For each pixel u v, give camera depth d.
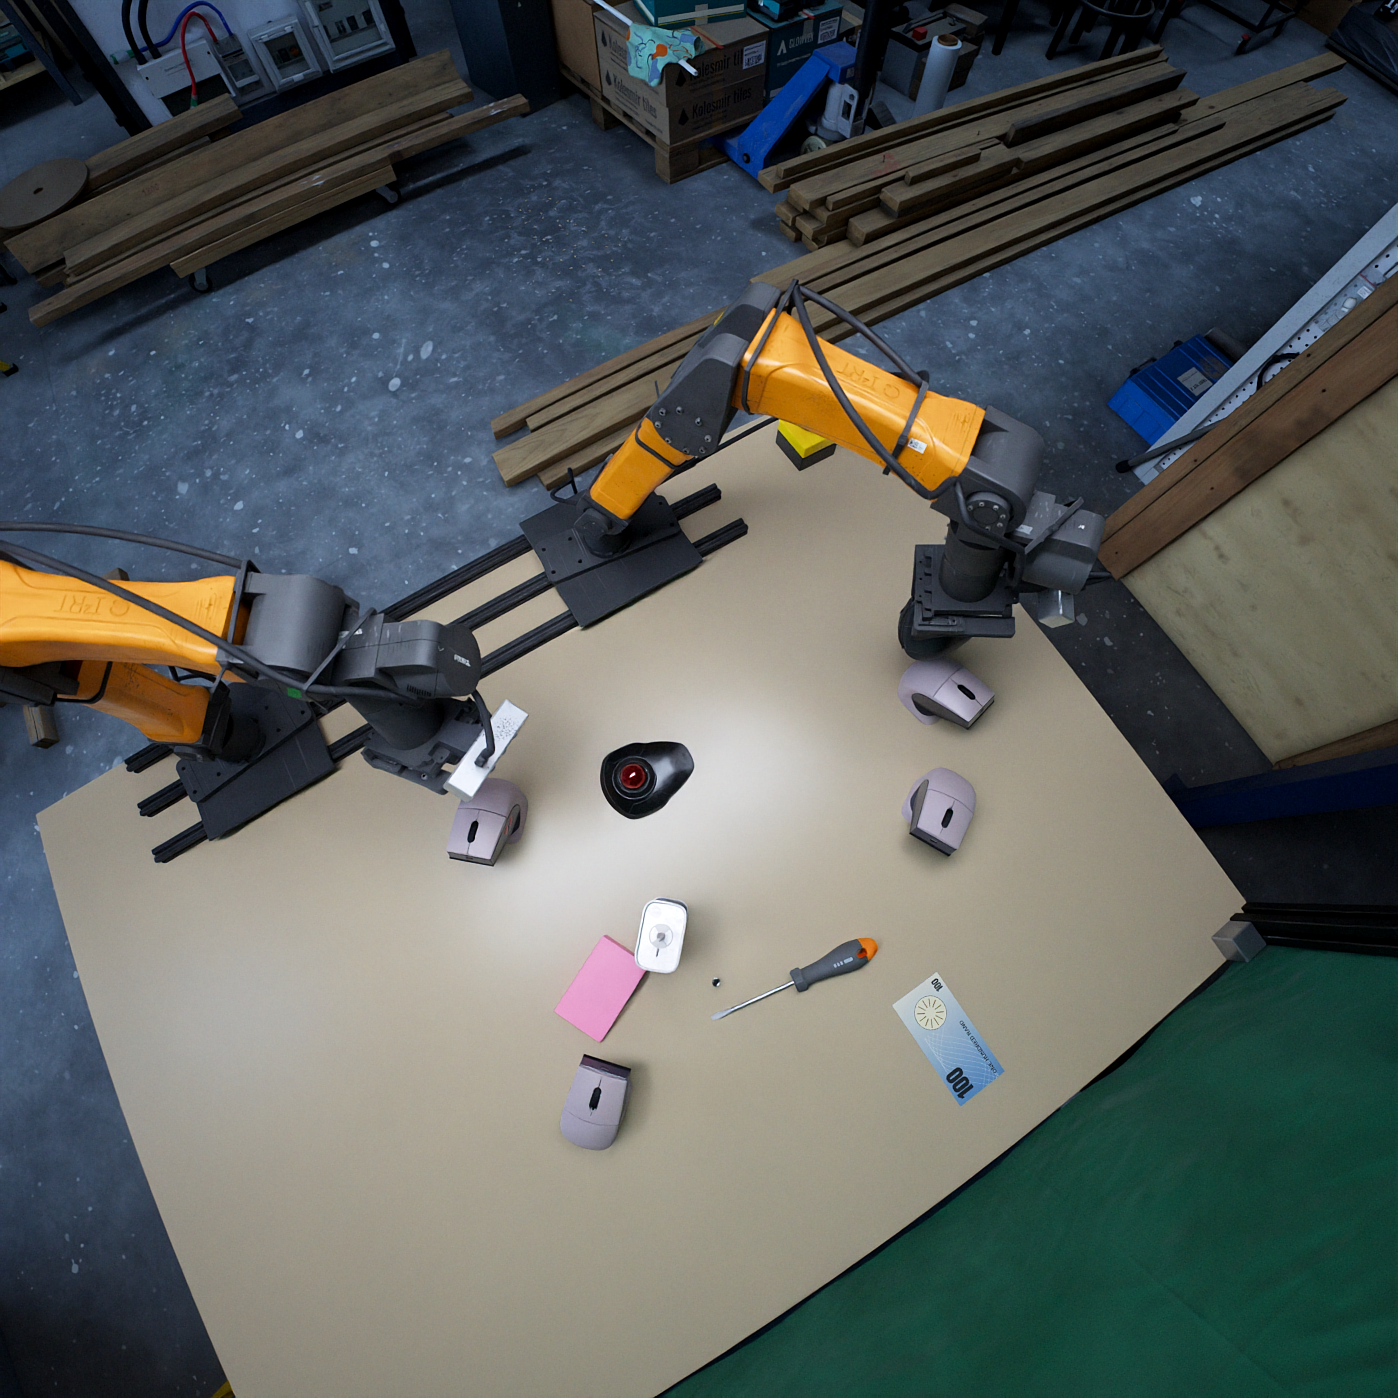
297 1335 0.589
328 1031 0.689
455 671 0.449
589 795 0.778
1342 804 1.047
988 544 0.468
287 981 0.705
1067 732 0.806
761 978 0.715
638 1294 0.612
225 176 1.930
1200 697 1.616
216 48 2.027
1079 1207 0.525
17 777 1.519
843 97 1.908
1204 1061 0.597
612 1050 0.690
